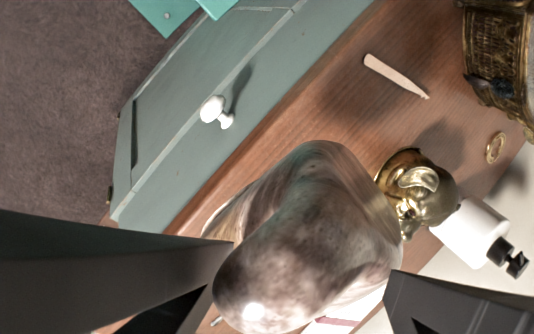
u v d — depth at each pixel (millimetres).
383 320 493
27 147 866
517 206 432
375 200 113
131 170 472
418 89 275
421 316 61
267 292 53
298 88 248
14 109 798
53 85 824
